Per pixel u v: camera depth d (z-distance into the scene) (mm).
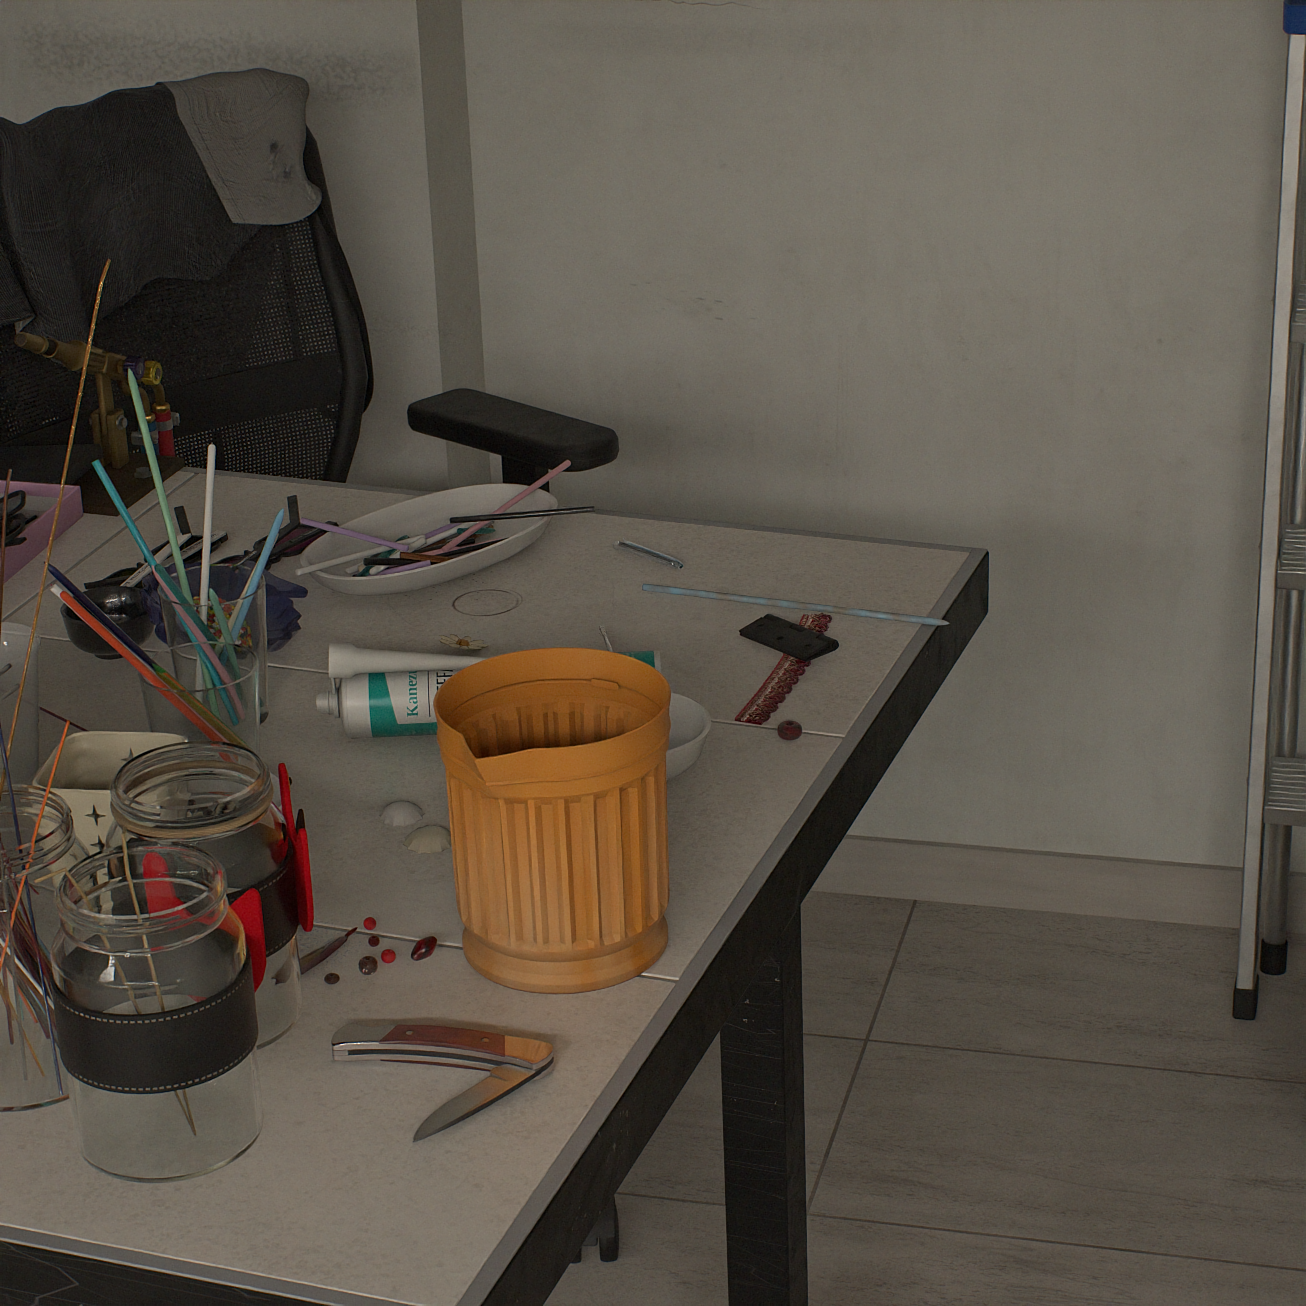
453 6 3098
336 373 2966
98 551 2421
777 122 3093
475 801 1758
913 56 3033
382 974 1815
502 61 3137
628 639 2233
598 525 2432
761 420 3228
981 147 3053
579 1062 1720
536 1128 1662
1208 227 3031
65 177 2775
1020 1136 2979
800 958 2307
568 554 2381
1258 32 2943
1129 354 3103
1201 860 3313
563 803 1732
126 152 2816
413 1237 1575
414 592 2325
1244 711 3230
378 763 2066
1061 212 3060
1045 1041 3132
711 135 3115
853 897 3415
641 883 1777
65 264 2748
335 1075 1717
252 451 2949
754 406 3224
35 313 2764
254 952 1665
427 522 2421
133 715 2148
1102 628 3231
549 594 2312
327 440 2979
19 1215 1605
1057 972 3254
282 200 2868
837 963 3287
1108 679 3253
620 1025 1754
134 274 2817
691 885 1899
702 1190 2916
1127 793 3301
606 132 3141
